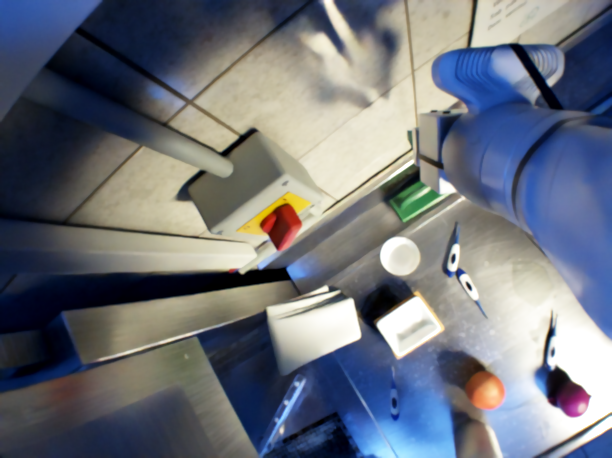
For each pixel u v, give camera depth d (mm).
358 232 838
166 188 340
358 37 302
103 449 262
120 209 324
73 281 387
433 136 262
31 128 196
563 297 687
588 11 546
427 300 773
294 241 726
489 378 658
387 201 825
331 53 301
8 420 208
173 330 428
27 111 185
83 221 306
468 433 663
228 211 327
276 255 735
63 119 206
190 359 424
